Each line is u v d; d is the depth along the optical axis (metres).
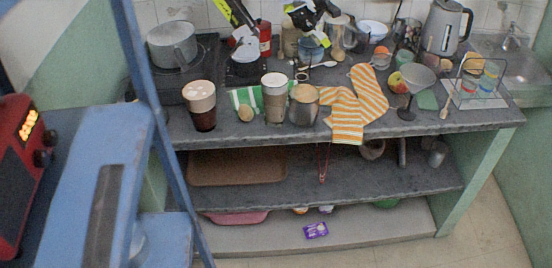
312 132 0.992
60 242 0.379
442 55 1.214
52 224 0.397
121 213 0.415
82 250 0.374
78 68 0.872
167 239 0.755
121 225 0.402
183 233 0.767
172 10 1.264
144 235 0.697
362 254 1.603
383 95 1.102
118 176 0.454
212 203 1.313
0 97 0.367
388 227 1.624
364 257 1.591
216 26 1.331
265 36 1.189
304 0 0.969
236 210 1.306
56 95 0.754
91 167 0.468
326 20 1.248
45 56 0.699
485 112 1.040
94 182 0.449
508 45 1.358
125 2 0.420
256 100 1.088
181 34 1.192
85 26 0.906
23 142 0.386
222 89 1.136
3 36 0.530
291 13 1.009
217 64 1.170
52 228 0.392
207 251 0.929
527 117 1.538
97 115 0.547
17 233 0.346
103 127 0.526
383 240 1.589
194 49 1.131
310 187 1.358
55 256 0.364
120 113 0.549
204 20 1.308
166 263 0.712
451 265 1.514
